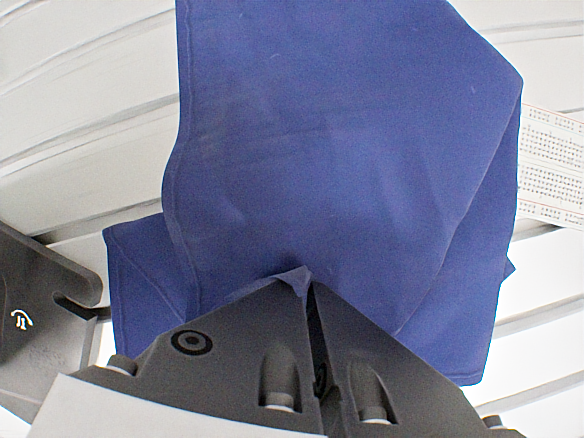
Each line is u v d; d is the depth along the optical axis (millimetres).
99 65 170
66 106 173
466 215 149
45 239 194
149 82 168
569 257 158
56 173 177
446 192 133
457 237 149
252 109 154
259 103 154
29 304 175
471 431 57
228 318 78
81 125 173
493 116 128
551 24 151
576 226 148
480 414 172
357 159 136
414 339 160
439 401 65
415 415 60
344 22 153
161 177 172
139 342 180
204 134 158
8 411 198
